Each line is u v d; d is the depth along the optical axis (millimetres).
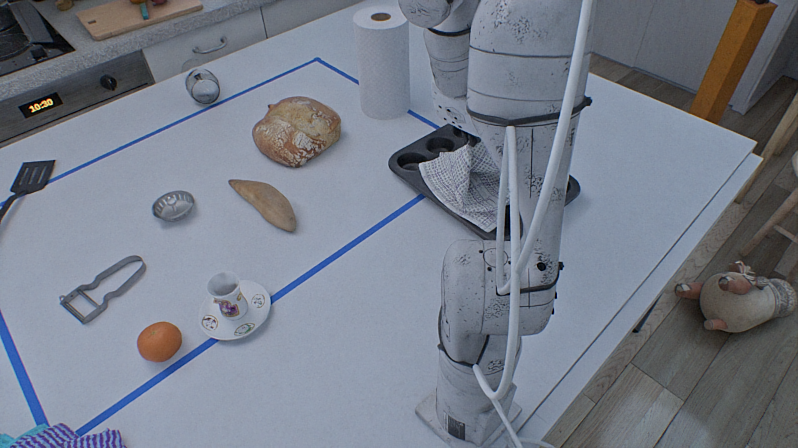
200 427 691
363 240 935
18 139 1301
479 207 927
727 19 2461
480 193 972
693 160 1084
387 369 750
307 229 957
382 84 1140
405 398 718
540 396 716
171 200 970
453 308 447
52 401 719
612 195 1009
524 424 691
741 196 2102
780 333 1681
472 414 594
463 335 469
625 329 794
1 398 723
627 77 2883
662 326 1713
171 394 726
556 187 391
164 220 969
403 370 748
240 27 1577
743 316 1562
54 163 1117
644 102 1248
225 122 1216
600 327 794
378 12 1104
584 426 1477
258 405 713
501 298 438
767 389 1541
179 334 764
